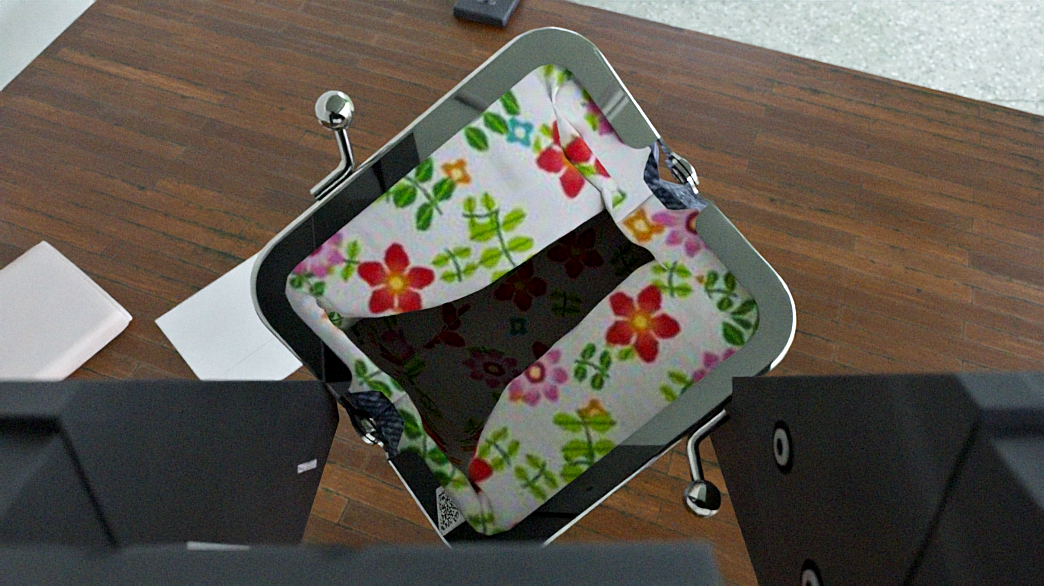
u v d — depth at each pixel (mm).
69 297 577
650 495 519
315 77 741
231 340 580
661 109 721
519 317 219
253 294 141
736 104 725
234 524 101
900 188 670
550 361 150
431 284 148
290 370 567
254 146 691
